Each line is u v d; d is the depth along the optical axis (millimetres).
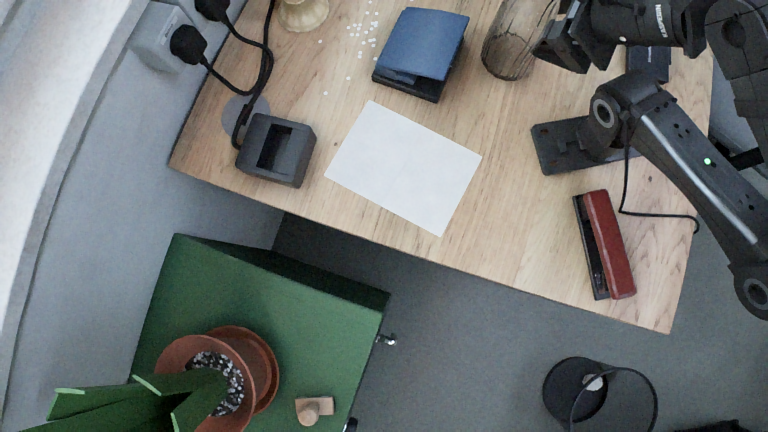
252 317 665
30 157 297
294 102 585
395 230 555
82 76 309
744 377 1201
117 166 498
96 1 323
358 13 611
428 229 555
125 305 599
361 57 598
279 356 655
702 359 1217
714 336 1230
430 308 1253
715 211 364
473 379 1216
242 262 681
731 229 351
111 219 516
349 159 571
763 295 328
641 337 1233
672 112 413
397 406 1201
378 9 612
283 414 638
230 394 545
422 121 581
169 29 440
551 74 595
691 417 1182
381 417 1195
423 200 562
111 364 588
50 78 310
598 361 1222
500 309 1252
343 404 642
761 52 240
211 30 602
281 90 589
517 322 1245
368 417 1195
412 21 548
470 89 590
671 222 558
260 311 667
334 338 661
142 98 505
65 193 415
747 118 279
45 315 420
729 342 1225
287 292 673
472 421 1193
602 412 1193
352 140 576
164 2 444
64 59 313
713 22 269
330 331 663
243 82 591
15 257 282
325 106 584
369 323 665
